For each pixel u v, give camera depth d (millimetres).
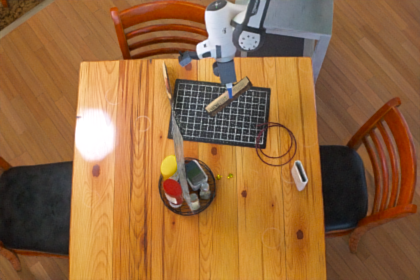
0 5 3270
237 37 1841
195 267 2054
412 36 3202
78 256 2063
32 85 3103
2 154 2979
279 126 2220
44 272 2787
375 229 2857
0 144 2996
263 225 2101
